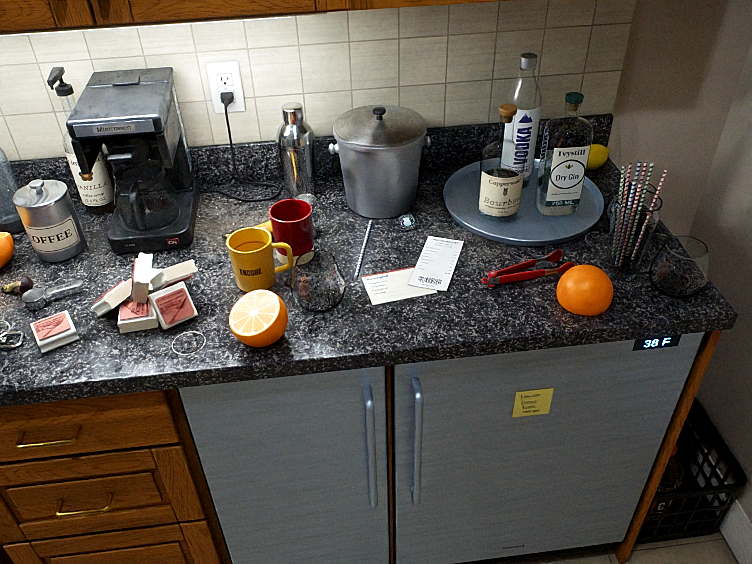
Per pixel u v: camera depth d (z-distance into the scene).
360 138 1.344
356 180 1.407
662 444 1.480
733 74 1.597
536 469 1.469
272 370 1.137
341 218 1.466
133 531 1.418
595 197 1.499
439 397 1.278
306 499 1.427
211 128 1.512
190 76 1.432
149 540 1.445
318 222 1.456
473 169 1.606
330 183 1.585
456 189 1.543
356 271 1.308
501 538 1.636
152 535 1.434
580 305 1.184
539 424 1.369
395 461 1.392
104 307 1.202
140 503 1.362
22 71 1.384
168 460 1.285
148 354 1.151
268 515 1.447
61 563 1.462
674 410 1.414
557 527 1.636
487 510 1.549
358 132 1.358
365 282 1.288
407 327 1.188
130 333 1.194
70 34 1.350
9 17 1.024
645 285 1.261
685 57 1.555
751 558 1.719
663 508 1.725
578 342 1.187
